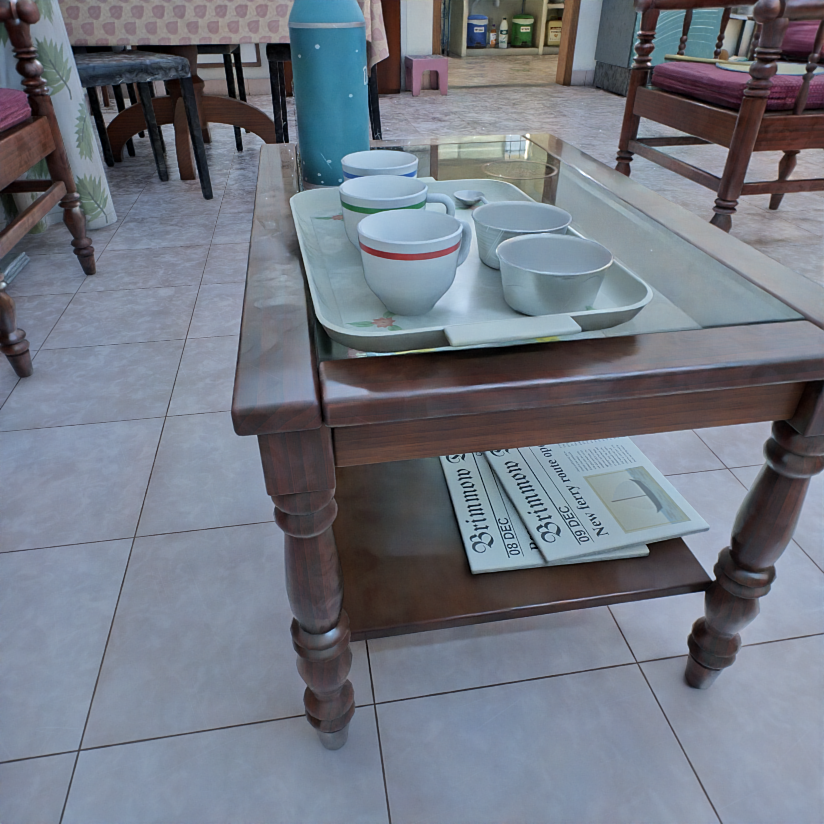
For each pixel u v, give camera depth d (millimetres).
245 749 651
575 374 413
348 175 612
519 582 639
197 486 990
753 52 1868
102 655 743
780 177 2107
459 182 729
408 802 609
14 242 1258
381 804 607
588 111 3785
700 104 1578
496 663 732
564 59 4629
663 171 2600
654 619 782
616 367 420
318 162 722
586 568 654
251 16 2179
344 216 542
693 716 679
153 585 828
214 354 1340
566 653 743
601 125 3422
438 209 695
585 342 449
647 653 742
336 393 394
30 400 1195
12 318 1198
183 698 698
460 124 3459
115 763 640
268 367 421
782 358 430
